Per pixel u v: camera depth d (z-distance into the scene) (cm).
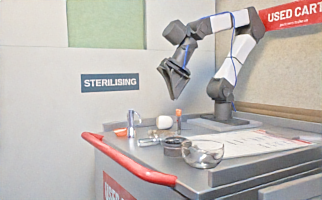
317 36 95.4
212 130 94.4
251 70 121.0
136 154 68.2
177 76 90.2
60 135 102.6
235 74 101.3
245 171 51.5
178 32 89.7
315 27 95.8
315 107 97.2
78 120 105.3
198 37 93.3
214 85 101.2
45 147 100.5
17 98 95.4
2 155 94.4
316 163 62.2
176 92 89.7
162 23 119.4
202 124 100.4
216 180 48.2
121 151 73.8
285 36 106.0
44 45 98.3
